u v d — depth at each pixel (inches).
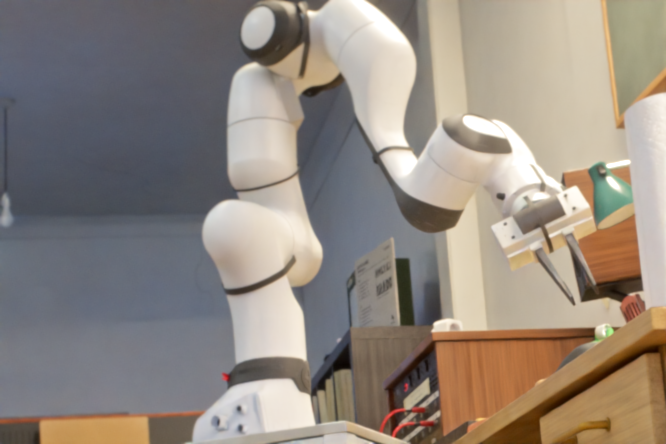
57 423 180.36
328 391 214.96
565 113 163.18
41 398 312.93
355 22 89.05
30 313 315.57
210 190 313.54
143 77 251.70
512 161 86.19
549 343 133.87
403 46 88.96
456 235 196.66
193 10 228.72
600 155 153.51
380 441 87.20
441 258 199.41
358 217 272.36
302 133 286.84
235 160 92.59
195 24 233.77
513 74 180.50
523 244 83.58
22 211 312.39
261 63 91.16
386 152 88.47
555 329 134.14
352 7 89.87
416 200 86.04
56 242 320.19
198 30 236.09
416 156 228.65
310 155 298.34
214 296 328.79
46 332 315.89
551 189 85.79
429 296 223.90
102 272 322.10
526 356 132.97
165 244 327.61
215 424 89.73
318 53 91.47
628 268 128.43
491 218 191.58
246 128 92.46
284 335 90.56
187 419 187.18
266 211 90.68
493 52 188.10
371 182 260.60
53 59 239.74
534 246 83.28
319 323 315.31
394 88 88.95
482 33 192.47
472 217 197.84
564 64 162.85
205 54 245.57
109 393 317.63
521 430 90.95
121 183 302.81
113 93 256.83
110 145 281.14
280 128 92.98
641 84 135.68
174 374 322.77
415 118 228.47
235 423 89.44
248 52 90.72
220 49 244.33
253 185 93.13
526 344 133.19
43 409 312.62
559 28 163.93
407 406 143.91
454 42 202.02
